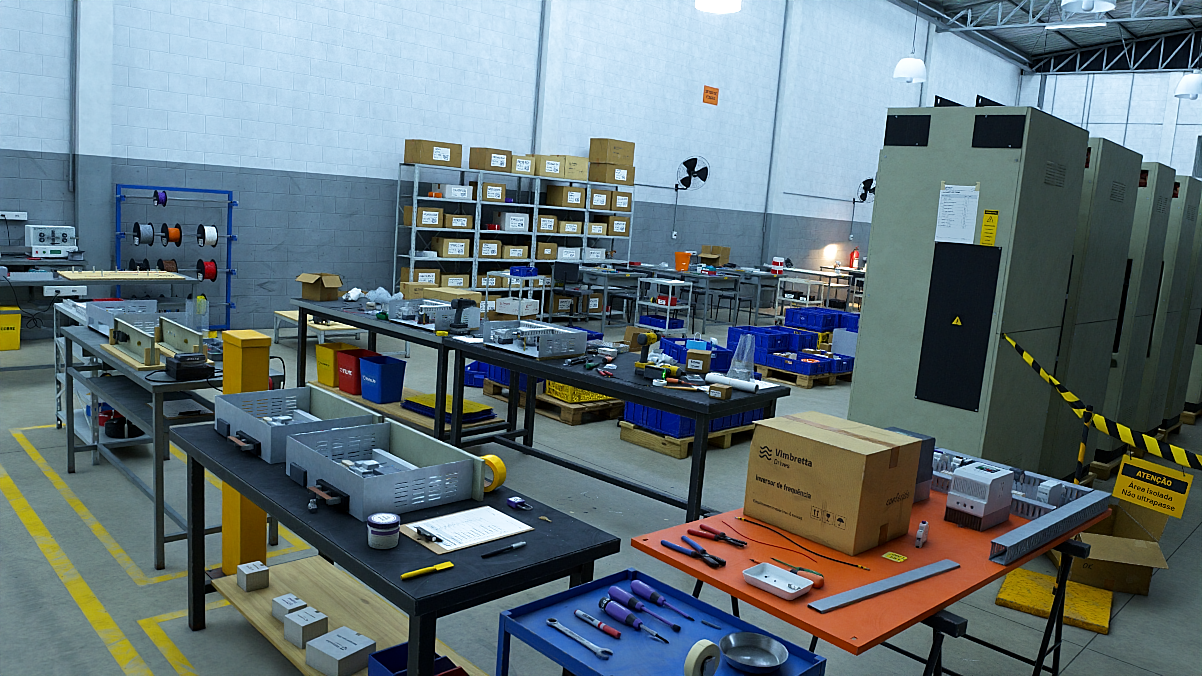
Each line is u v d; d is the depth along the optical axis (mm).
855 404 4984
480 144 11892
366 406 6956
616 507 5096
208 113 9288
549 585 3981
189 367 3789
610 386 4529
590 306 13111
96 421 4993
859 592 2237
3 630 3141
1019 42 23295
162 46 8840
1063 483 3210
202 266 9198
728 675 1844
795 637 3659
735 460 6278
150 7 8692
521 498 2776
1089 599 4155
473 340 5376
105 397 4219
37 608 3329
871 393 4909
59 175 8368
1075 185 4869
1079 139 4799
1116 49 22968
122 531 4138
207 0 9075
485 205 12122
